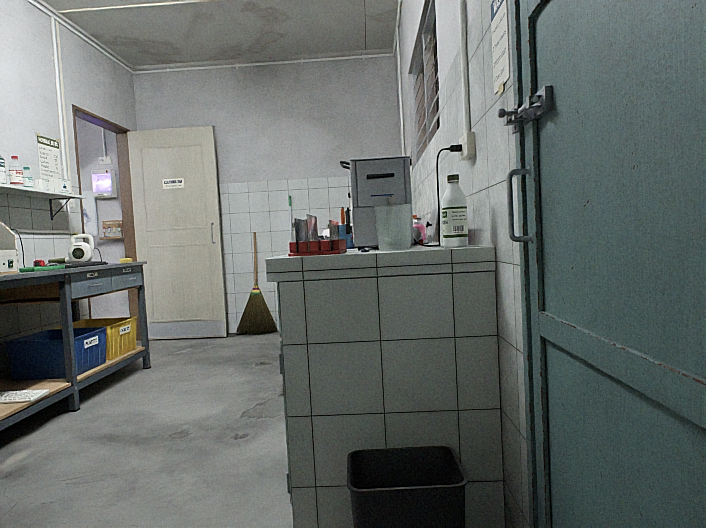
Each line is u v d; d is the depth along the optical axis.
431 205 2.502
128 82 4.631
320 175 4.704
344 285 1.287
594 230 0.743
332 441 1.310
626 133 0.638
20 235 3.090
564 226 0.856
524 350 1.060
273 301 4.783
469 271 1.269
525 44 0.974
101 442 2.212
